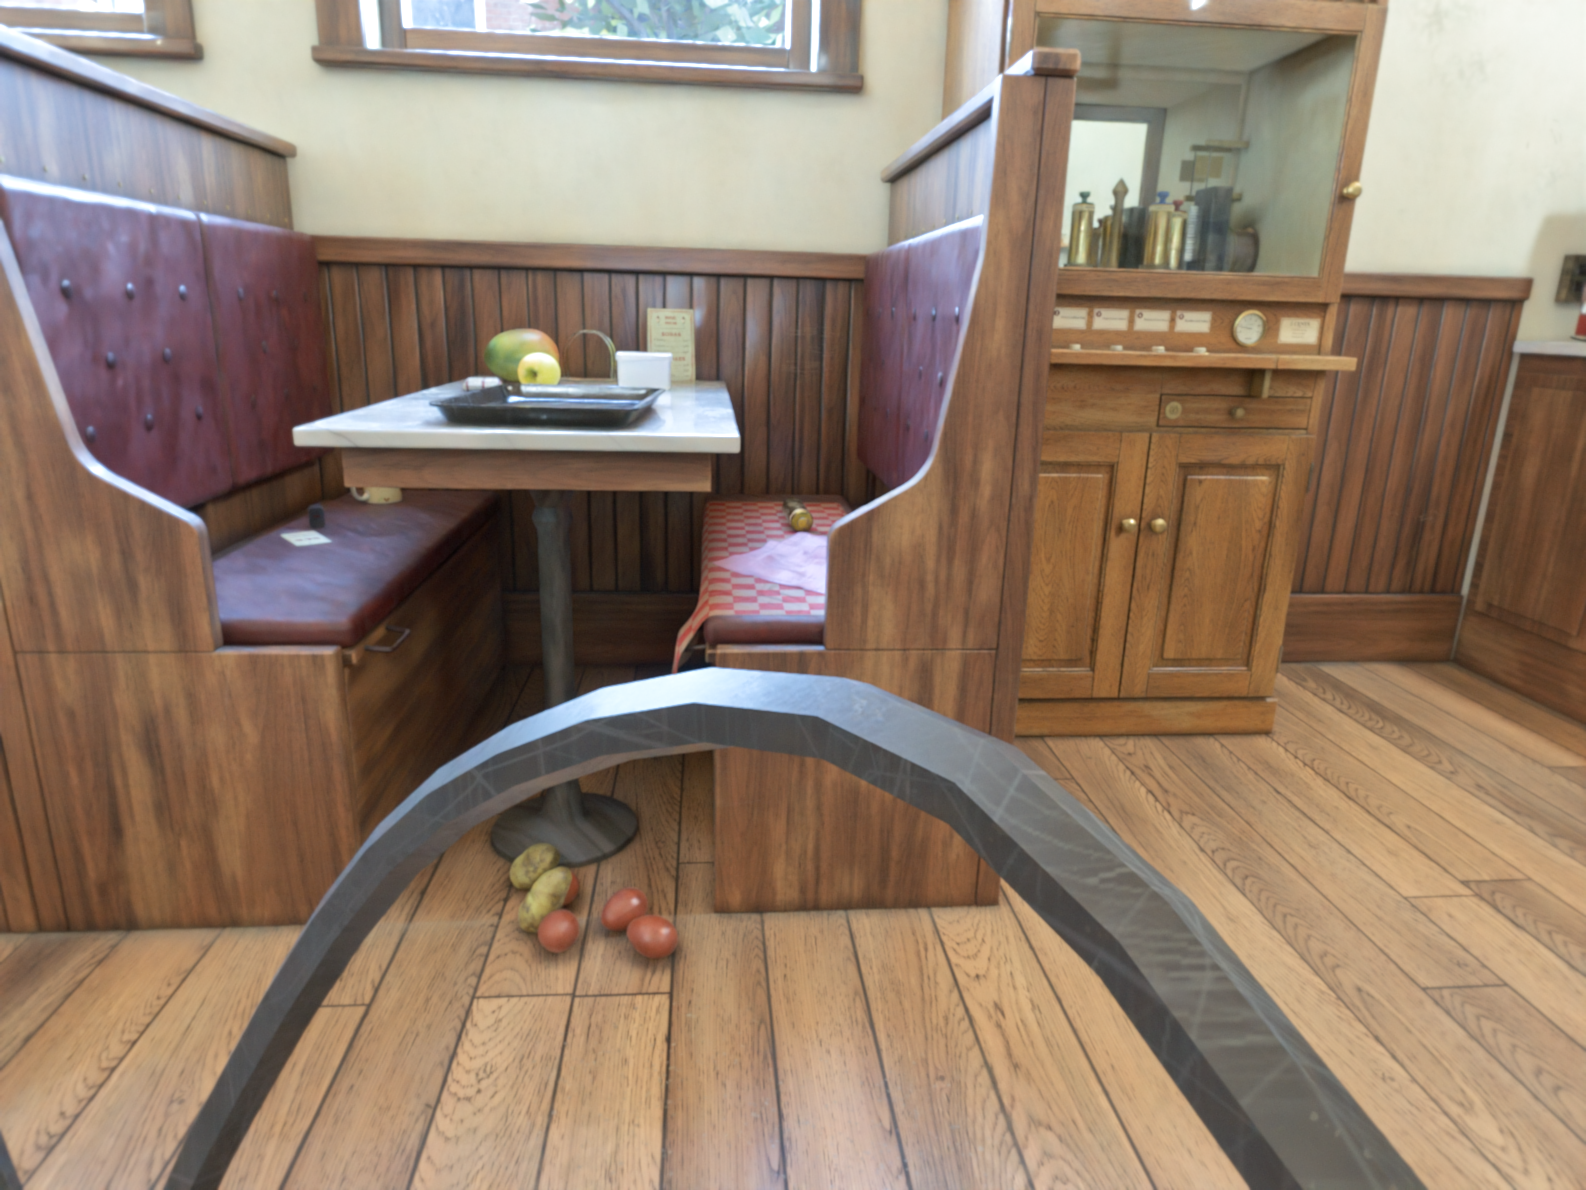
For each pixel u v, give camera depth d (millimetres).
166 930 1475
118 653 1359
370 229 2290
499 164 2278
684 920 1535
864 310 2346
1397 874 1724
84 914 1457
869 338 2273
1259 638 2217
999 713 1503
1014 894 1630
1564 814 1957
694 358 2432
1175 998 65
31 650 1346
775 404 2480
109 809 1417
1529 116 2459
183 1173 152
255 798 1432
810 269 2382
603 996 1361
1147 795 1985
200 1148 150
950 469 1393
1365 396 2614
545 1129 1138
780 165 2333
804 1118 1165
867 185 2363
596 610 2568
